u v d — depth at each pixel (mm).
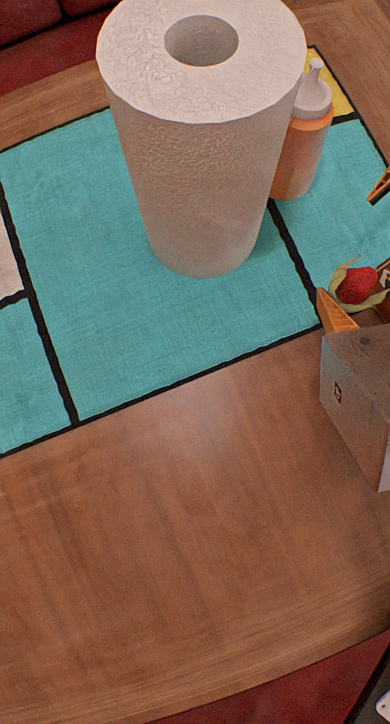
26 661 464
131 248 518
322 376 311
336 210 526
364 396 251
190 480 491
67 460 493
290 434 498
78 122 538
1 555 479
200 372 503
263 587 478
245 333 508
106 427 497
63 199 525
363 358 274
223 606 475
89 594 476
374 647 743
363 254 520
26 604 473
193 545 483
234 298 512
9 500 487
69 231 521
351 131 539
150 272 515
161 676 465
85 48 881
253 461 494
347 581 479
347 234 522
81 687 462
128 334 507
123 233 521
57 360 503
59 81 548
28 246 518
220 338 507
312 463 494
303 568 481
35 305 510
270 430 498
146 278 514
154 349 505
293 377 505
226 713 732
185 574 479
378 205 527
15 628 469
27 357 503
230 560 481
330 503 489
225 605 475
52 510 486
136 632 471
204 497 489
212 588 478
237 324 509
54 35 889
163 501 489
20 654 465
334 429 498
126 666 466
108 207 524
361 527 486
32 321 508
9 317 509
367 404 248
